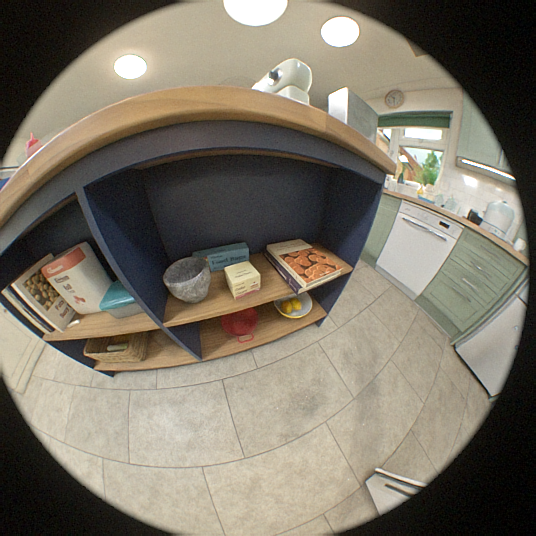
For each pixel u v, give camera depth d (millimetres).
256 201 420
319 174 420
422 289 649
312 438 276
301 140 149
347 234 446
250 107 91
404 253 799
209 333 585
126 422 235
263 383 515
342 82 537
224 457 226
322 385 473
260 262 491
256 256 527
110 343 434
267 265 475
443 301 455
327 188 468
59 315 163
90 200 94
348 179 359
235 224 444
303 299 687
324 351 623
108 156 75
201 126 104
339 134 131
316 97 982
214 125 109
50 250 162
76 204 173
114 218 153
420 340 480
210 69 510
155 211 319
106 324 240
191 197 341
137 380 436
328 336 696
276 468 187
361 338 640
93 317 247
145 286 241
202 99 71
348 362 541
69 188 62
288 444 271
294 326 610
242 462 212
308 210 507
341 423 300
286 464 197
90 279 221
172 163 263
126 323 258
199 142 117
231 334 528
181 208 348
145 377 463
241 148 144
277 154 313
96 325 228
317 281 346
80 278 191
